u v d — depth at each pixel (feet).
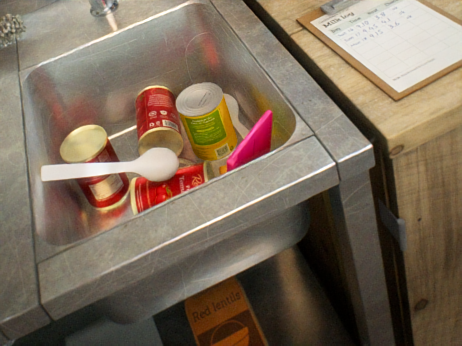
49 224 2.230
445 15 2.429
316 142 2.052
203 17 3.126
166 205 1.994
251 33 2.715
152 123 2.946
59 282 1.848
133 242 1.901
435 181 2.241
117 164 2.535
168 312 4.245
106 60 3.094
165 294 2.289
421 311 2.690
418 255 2.452
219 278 2.362
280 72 2.424
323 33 2.547
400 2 2.584
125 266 1.847
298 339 3.844
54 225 2.285
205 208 1.939
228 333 3.690
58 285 1.839
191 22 3.156
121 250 1.887
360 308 2.539
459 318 2.851
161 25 3.111
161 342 4.059
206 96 2.871
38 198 2.249
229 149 2.942
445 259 2.541
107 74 3.131
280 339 3.874
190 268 2.257
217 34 3.107
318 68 2.405
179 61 3.239
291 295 4.107
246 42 2.666
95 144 2.753
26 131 2.551
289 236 2.380
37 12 3.488
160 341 4.065
